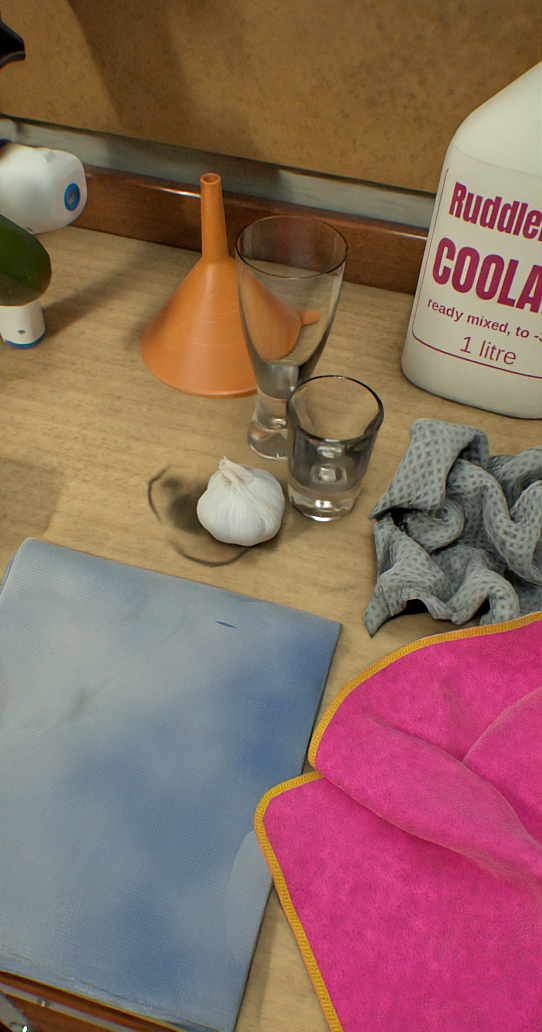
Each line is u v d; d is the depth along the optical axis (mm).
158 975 328
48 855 360
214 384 557
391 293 646
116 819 371
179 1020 316
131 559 471
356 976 337
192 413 550
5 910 344
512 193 448
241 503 449
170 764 389
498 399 548
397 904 356
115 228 674
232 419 548
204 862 357
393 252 620
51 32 573
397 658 422
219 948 332
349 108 555
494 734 388
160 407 552
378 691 416
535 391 536
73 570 444
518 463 477
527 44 498
